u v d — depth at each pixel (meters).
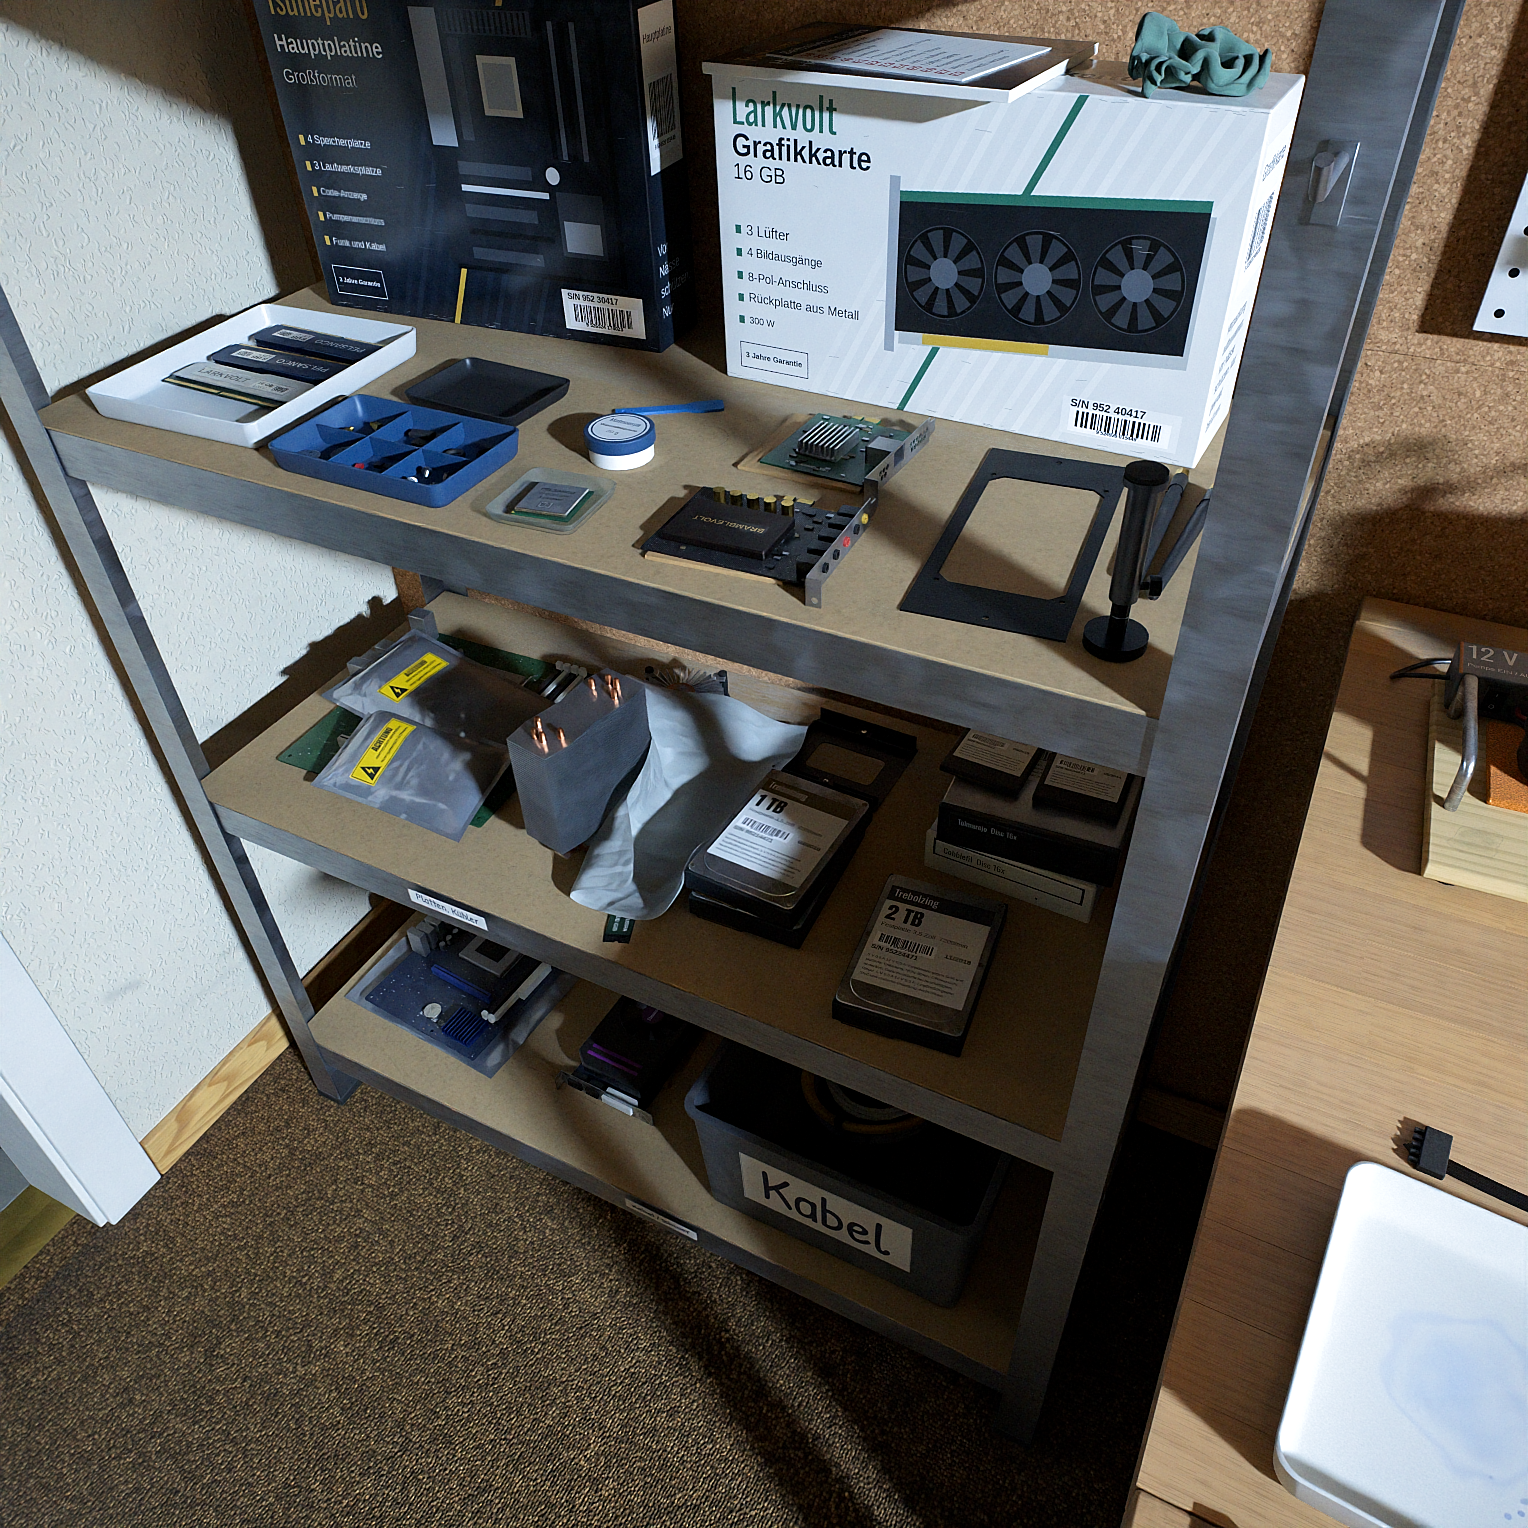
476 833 1.108
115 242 1.059
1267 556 0.526
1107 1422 1.174
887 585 0.705
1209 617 0.556
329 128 0.976
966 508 0.768
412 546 0.794
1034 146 0.733
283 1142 1.439
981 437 0.847
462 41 0.886
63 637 1.119
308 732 1.224
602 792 1.038
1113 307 0.765
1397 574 0.926
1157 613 0.674
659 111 0.887
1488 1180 0.557
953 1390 1.201
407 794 1.123
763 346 0.909
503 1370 1.230
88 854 1.210
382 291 1.054
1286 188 0.441
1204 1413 0.487
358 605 1.455
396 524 0.788
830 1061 0.926
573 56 0.859
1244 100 0.679
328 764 1.162
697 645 0.725
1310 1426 0.480
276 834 1.132
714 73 0.772
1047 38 0.794
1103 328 0.776
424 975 1.457
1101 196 0.730
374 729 1.166
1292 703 1.031
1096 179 0.726
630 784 1.064
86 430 0.901
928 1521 1.115
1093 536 0.737
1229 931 1.213
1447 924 0.678
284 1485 1.154
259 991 1.487
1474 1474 0.465
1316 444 0.500
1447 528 0.889
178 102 1.075
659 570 0.725
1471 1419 0.480
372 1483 1.153
